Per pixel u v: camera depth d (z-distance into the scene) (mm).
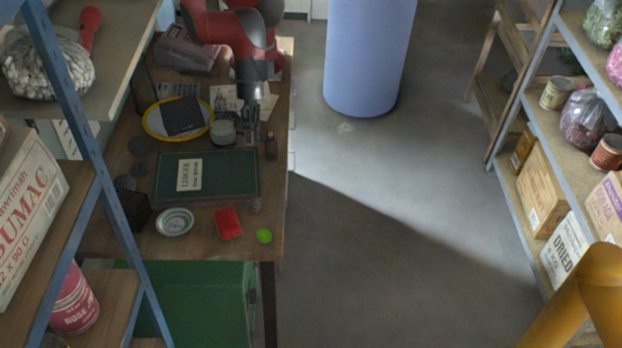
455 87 3111
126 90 1691
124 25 1134
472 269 2181
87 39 1038
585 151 1966
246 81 1298
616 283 918
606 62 1715
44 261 745
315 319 1981
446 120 2884
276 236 1313
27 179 714
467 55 3368
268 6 1417
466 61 3317
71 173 869
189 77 1782
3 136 692
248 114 1280
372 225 2322
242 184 1404
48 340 973
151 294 1231
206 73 1804
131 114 1627
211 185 1396
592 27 1754
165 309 1573
